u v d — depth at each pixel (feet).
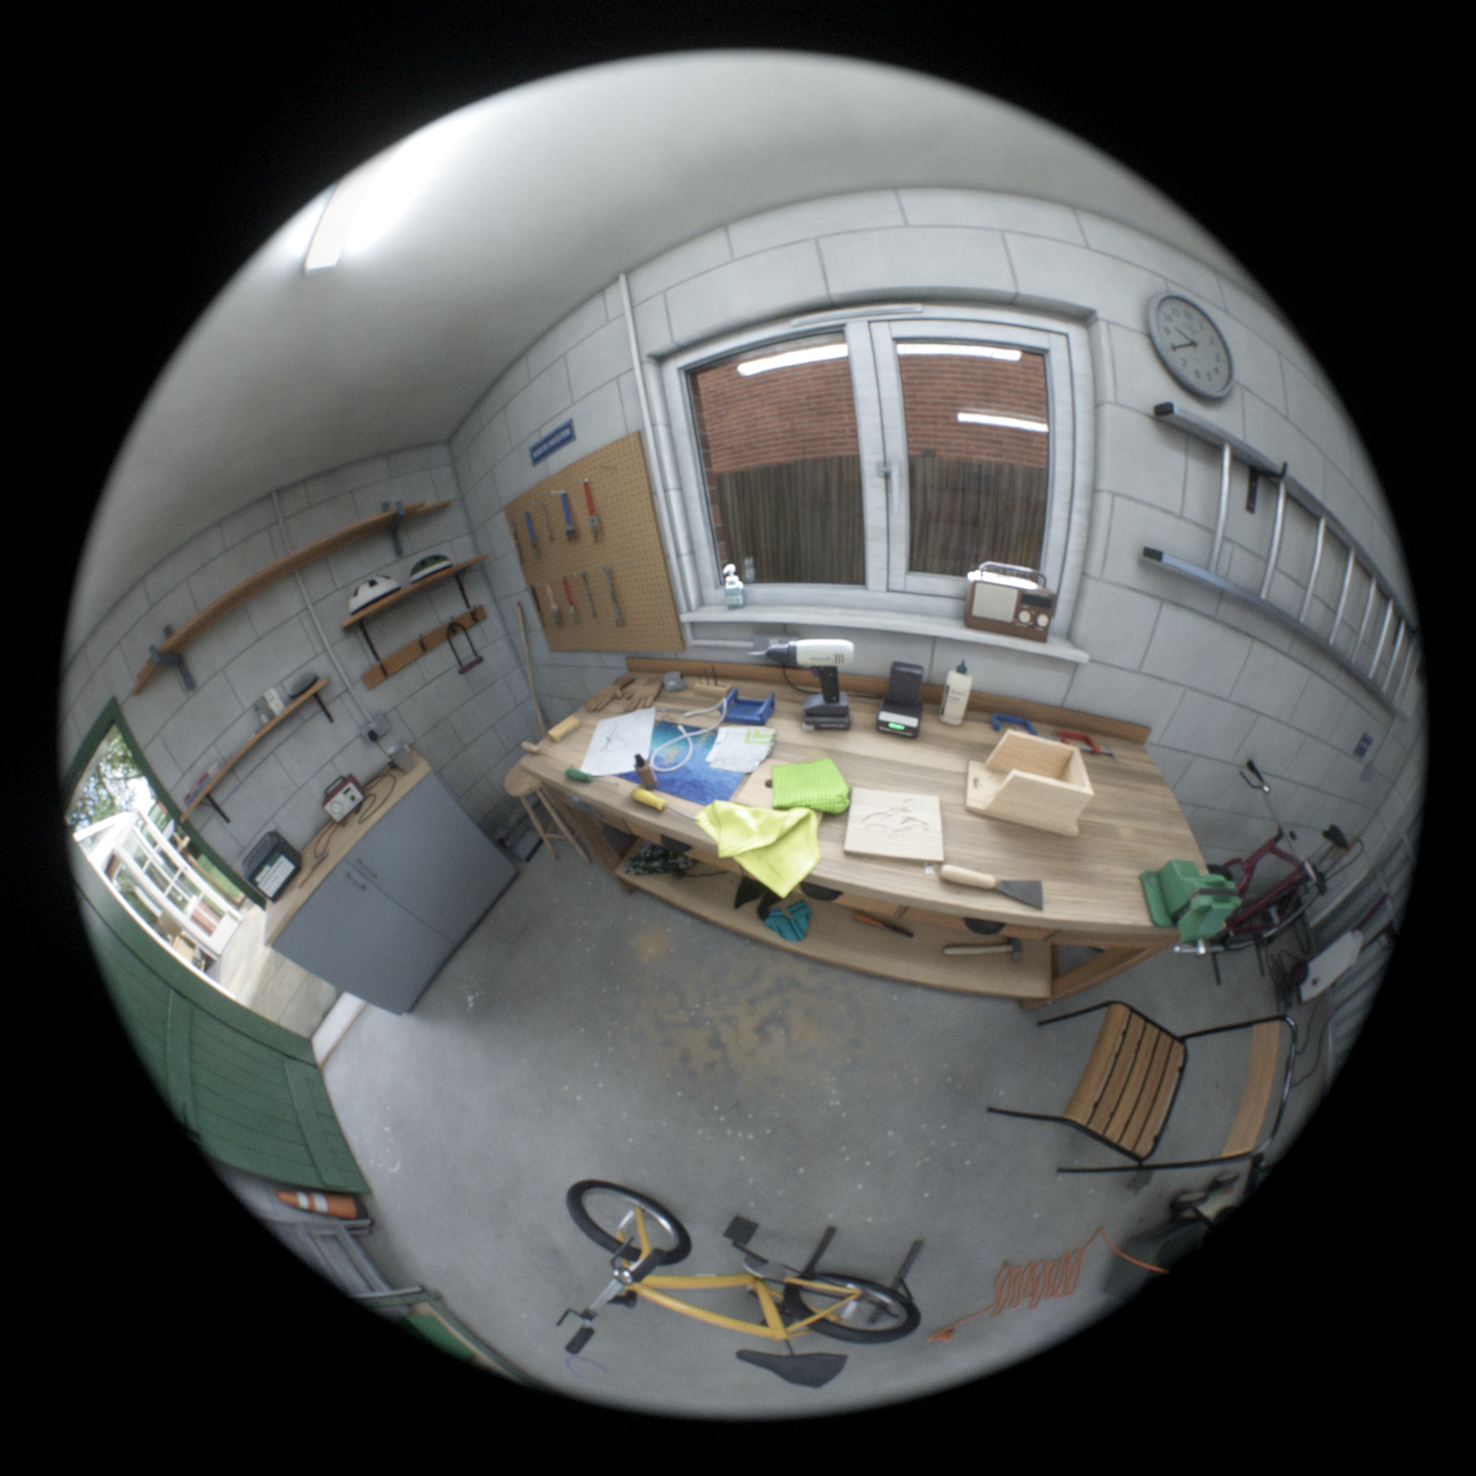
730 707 3.414
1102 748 2.058
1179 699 1.519
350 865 2.341
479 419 2.722
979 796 1.981
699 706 3.515
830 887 1.863
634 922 4.499
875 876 1.753
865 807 2.114
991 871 1.579
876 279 0.893
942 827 1.915
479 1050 2.596
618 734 3.308
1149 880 1.035
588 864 5.449
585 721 3.635
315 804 2.468
